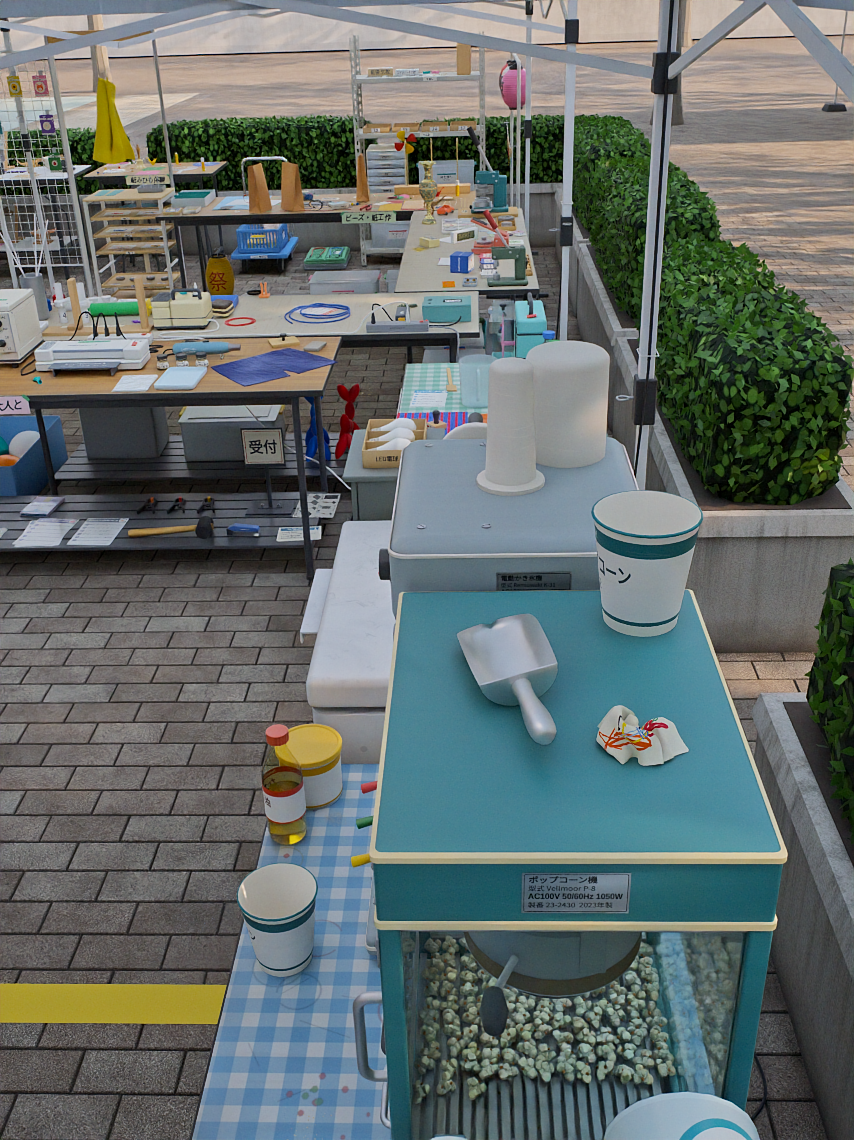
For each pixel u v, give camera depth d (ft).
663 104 6.794
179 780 9.698
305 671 11.168
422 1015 4.204
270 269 26.842
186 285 23.180
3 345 12.465
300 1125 4.174
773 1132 6.616
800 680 10.764
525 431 4.160
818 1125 6.635
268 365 12.436
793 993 7.231
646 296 7.379
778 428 10.343
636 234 15.695
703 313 11.382
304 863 5.413
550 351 4.378
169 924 8.213
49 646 11.740
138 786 9.641
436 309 13.708
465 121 26.067
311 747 5.719
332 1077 4.353
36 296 14.278
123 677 11.170
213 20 12.020
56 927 8.221
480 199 19.654
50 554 13.650
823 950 6.588
